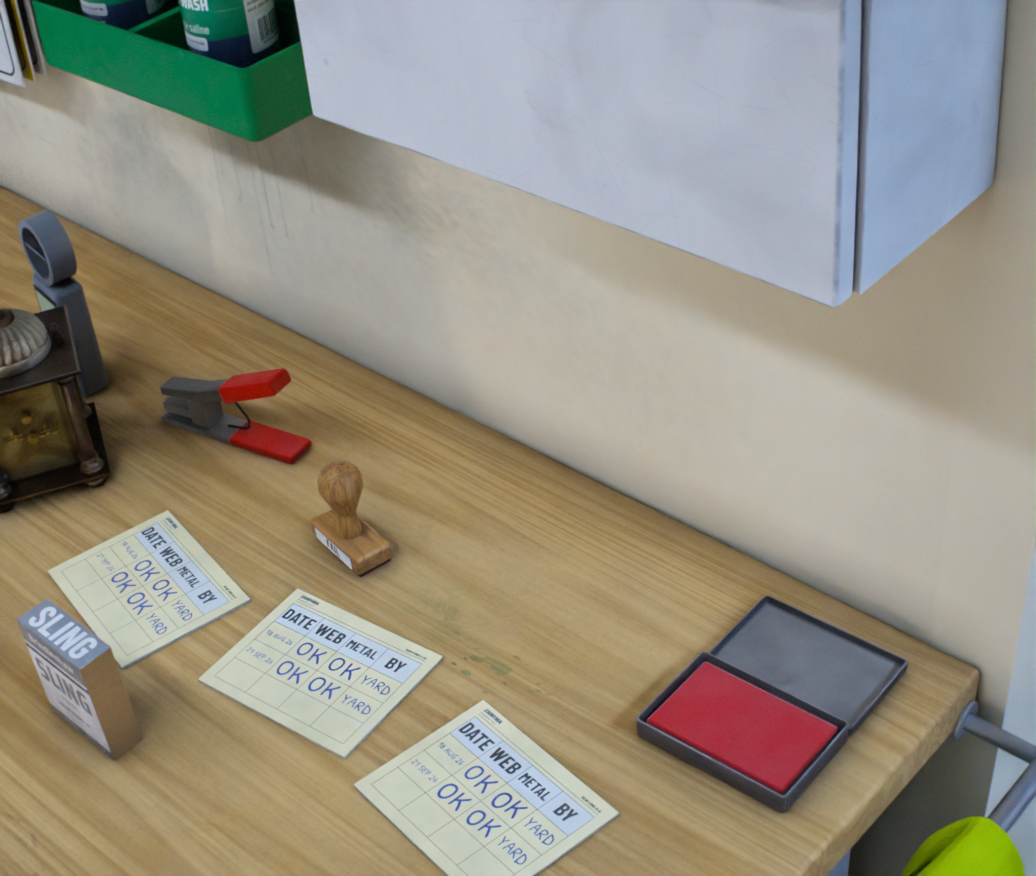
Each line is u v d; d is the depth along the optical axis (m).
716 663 1.015
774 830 0.921
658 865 0.909
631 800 0.949
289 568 1.139
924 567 0.998
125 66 1.160
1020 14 0.751
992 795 1.073
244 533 1.173
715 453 1.084
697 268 1.003
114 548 1.169
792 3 0.656
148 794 0.982
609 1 0.727
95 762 1.007
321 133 1.207
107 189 1.492
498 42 0.793
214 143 1.319
